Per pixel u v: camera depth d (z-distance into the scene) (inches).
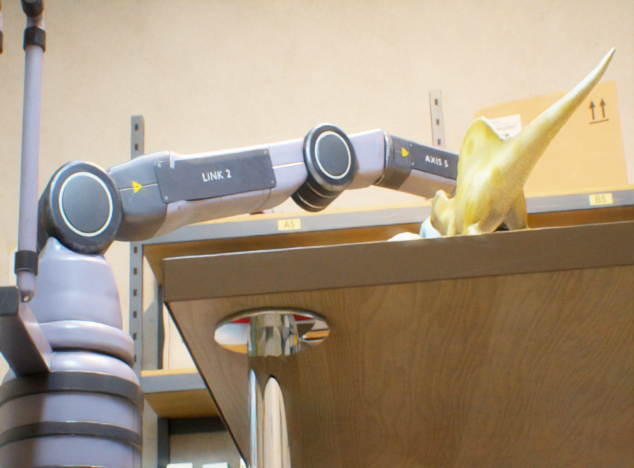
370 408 41.10
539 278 30.09
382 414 41.98
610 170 120.13
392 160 60.20
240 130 141.89
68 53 146.31
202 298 29.90
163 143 141.96
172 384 114.68
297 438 31.18
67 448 45.57
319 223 118.72
